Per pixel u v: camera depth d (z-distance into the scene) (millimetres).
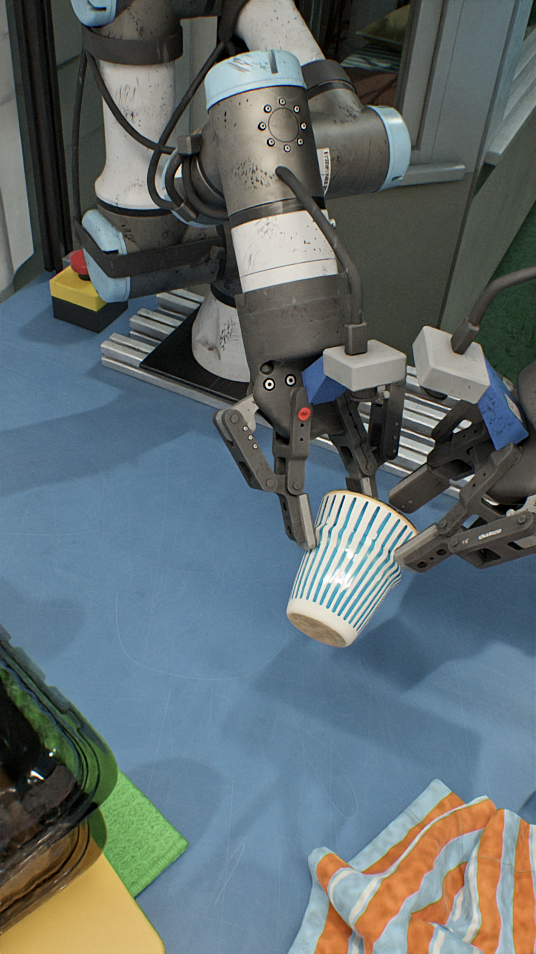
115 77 733
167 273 842
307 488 907
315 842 642
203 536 850
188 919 598
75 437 940
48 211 1112
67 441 934
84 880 585
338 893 574
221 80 529
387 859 629
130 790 653
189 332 1029
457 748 705
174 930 593
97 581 802
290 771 681
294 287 534
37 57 970
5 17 989
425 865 577
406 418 953
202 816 651
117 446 934
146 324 1045
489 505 521
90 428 951
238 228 549
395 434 594
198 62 1522
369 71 2245
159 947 558
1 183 1074
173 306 1090
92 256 843
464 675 755
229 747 693
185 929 594
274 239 536
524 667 765
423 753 700
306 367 567
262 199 533
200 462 924
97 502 873
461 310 2379
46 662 737
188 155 575
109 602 786
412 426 956
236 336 940
